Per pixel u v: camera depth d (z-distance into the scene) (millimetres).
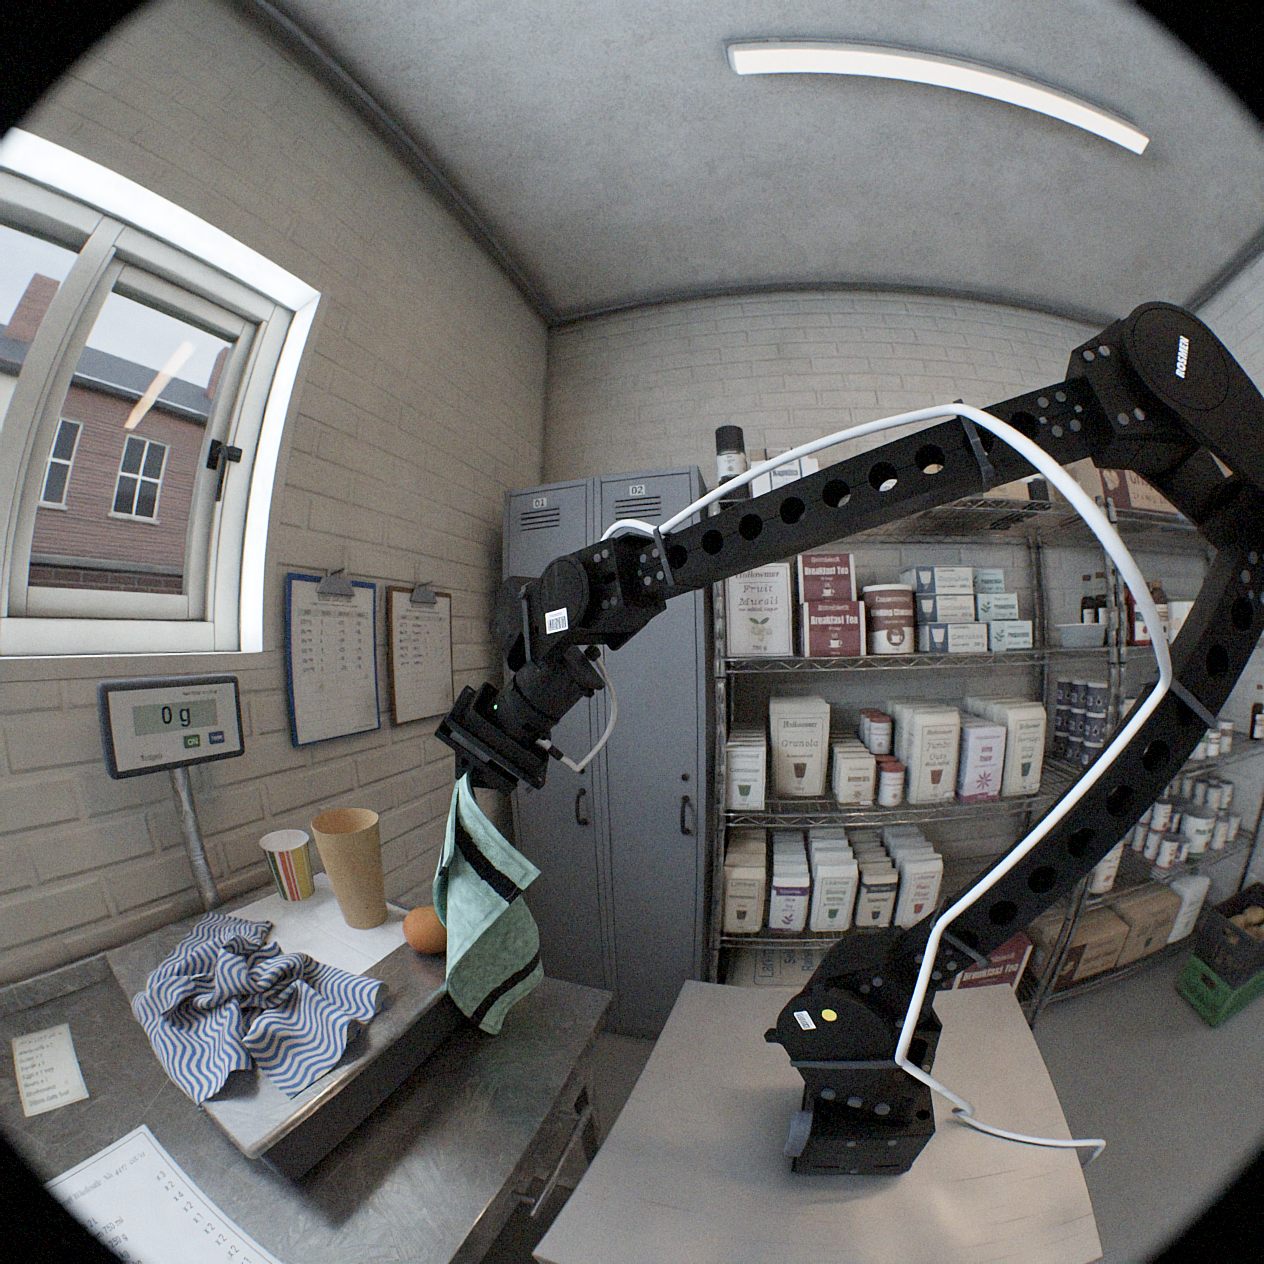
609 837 1155
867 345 1335
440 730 360
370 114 479
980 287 1106
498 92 525
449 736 364
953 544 1281
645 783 1128
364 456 826
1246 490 65
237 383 573
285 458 628
